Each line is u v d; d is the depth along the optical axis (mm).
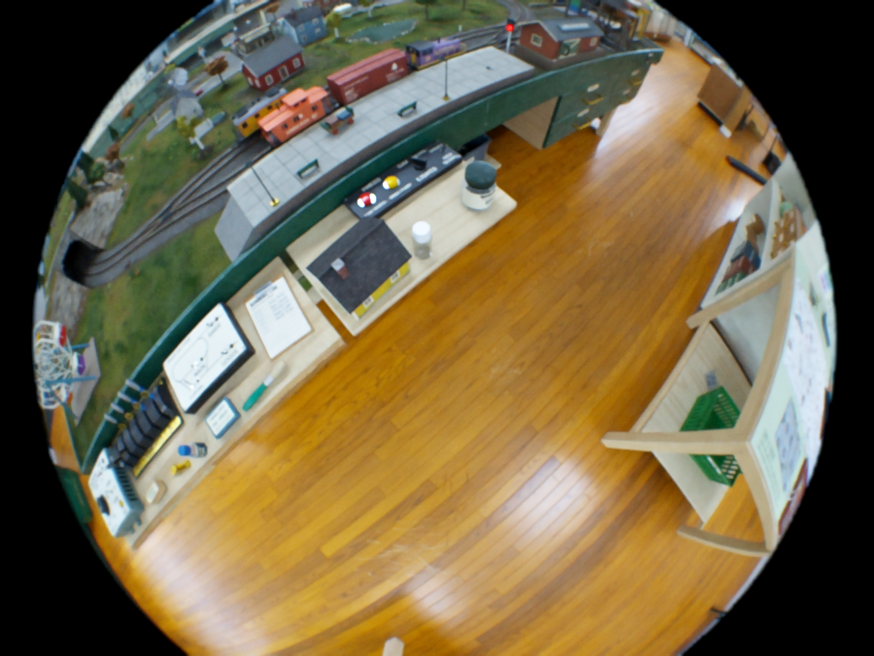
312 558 1158
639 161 1685
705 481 1035
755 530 1045
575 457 1262
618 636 986
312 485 1245
